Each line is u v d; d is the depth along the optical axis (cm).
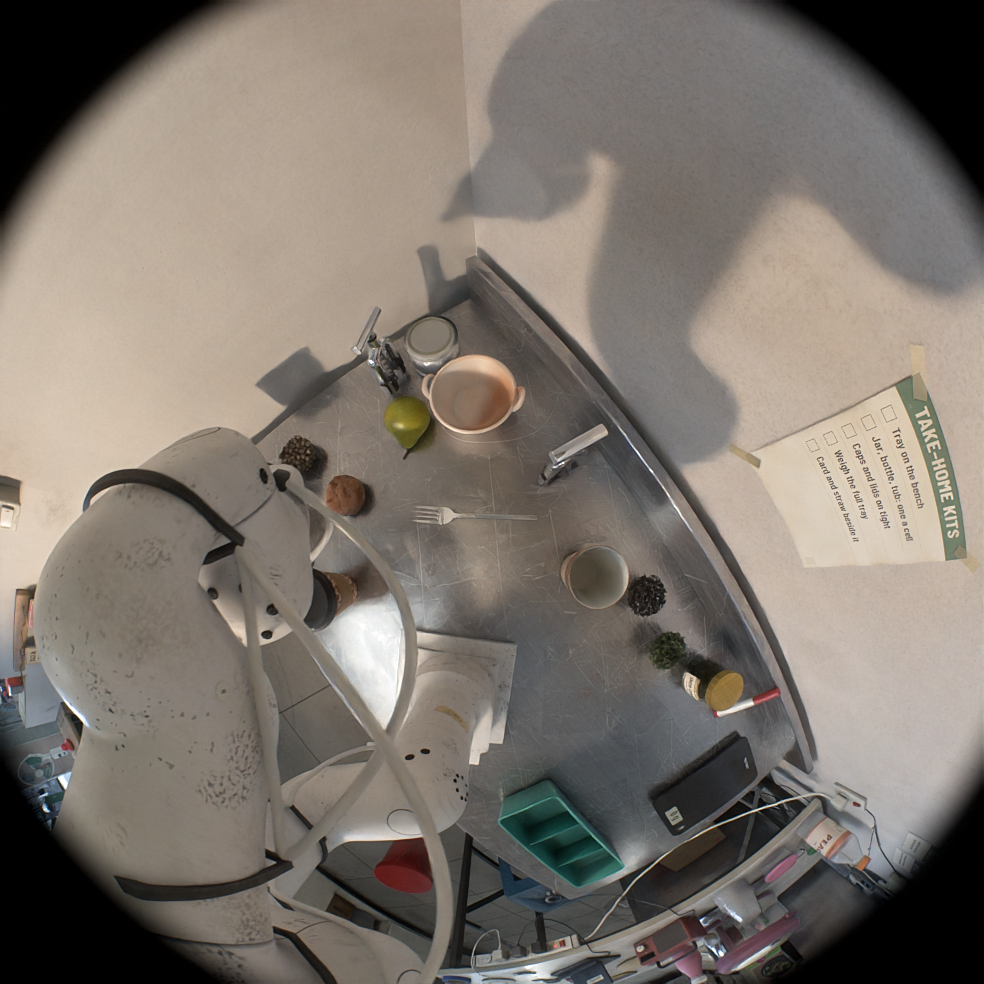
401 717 10.3
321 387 56.8
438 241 43.6
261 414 50.9
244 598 9.9
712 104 7.9
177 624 6.3
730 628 42.5
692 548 41.9
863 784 16.0
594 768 42.8
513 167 27.8
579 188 23.9
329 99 14.4
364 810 17.0
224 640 8.5
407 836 16.6
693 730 43.5
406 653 12.1
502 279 50.0
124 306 17.2
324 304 41.3
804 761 31.7
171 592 6.6
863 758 17.9
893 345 9.2
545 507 50.3
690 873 63.0
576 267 33.5
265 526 14.1
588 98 14.0
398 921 83.2
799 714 36.6
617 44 7.1
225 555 11.0
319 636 46.6
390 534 49.5
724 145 10.3
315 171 22.4
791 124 5.0
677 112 10.5
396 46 10.7
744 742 40.8
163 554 6.8
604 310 34.9
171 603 6.4
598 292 33.6
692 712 44.2
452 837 107.5
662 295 26.1
